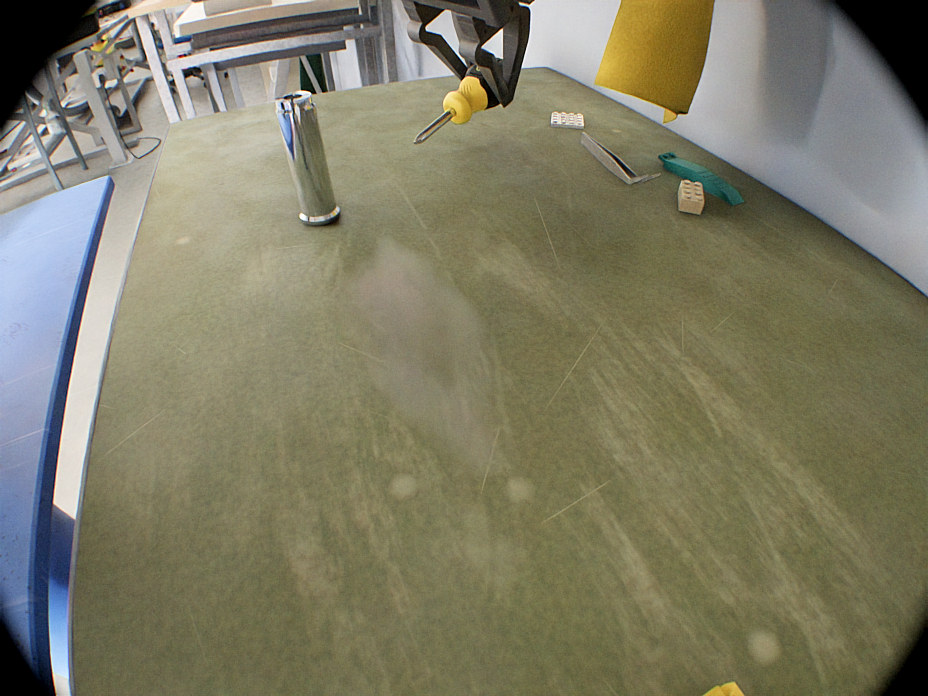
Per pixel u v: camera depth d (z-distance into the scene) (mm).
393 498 174
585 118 451
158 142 2894
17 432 182
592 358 223
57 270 269
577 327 238
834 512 166
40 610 136
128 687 126
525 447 189
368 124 441
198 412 202
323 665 135
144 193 2351
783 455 184
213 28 1157
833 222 316
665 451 187
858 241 302
